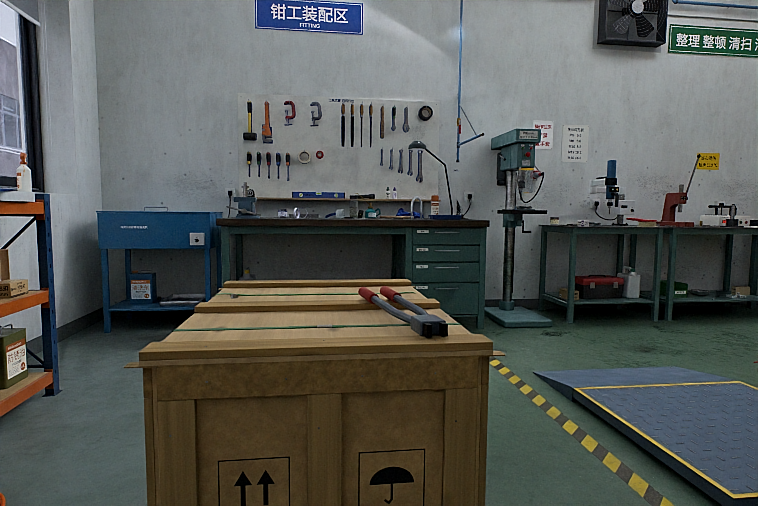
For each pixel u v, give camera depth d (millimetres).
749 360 3031
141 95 3940
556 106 4421
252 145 4073
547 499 1544
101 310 3951
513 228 4186
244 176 4086
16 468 1699
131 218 3487
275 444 845
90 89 3779
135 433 1969
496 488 1602
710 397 2230
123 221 3481
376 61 4168
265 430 840
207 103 4014
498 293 4506
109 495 1544
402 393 868
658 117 4565
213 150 4053
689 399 2203
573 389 2336
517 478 1663
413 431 877
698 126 4628
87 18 3734
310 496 846
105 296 3522
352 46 4130
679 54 4537
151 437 816
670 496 1567
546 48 4360
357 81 4162
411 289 1529
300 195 4109
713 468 1609
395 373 847
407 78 4217
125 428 2013
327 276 4277
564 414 2193
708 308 4680
